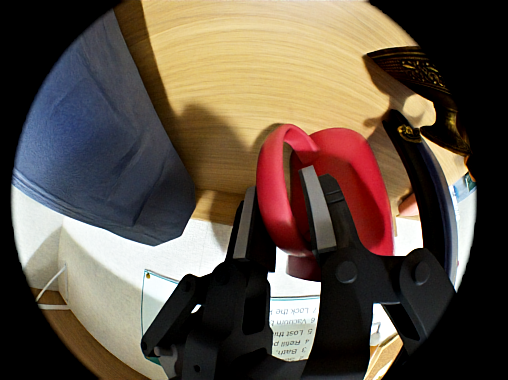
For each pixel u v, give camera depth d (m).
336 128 0.075
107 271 0.155
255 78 0.058
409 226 0.193
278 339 0.129
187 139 0.112
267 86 0.062
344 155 0.065
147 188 0.071
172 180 0.099
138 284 0.156
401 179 0.094
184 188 0.123
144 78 0.053
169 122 0.093
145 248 0.182
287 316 0.146
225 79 0.060
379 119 0.054
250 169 0.146
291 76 0.053
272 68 0.051
